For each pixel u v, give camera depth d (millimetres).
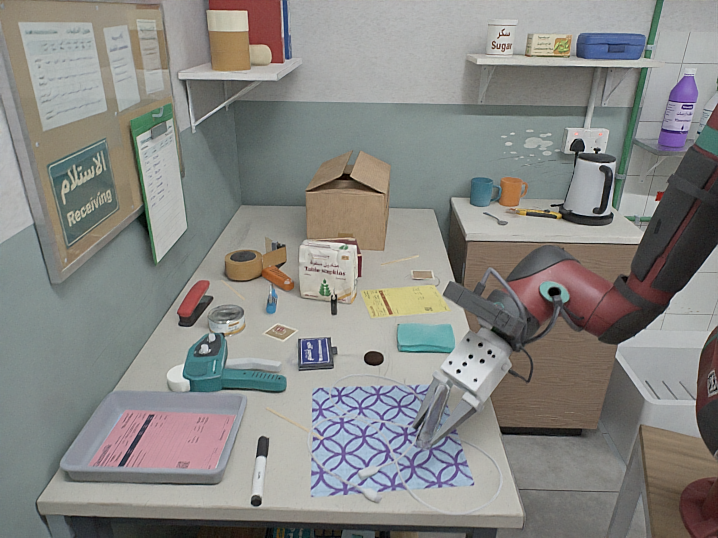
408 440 944
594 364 1944
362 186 1684
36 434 824
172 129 1269
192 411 998
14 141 749
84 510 823
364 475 856
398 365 1147
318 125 1971
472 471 884
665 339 2242
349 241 1589
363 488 837
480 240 1742
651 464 981
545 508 1849
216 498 828
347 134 1983
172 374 1054
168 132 1245
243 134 1991
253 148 2013
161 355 1168
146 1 1140
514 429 2171
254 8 1561
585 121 1927
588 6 1783
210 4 1555
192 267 1535
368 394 1056
